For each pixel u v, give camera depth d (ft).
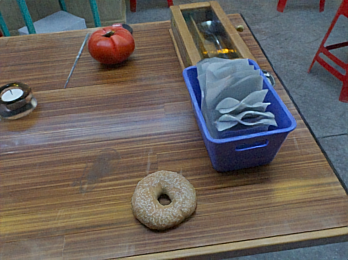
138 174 1.665
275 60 6.742
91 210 1.525
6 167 1.742
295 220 1.438
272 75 2.218
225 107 1.539
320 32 7.473
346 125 5.293
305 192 1.539
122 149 1.795
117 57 2.292
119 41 2.259
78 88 2.221
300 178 1.598
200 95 1.933
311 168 1.638
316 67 6.493
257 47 2.487
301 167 1.646
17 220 1.506
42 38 2.757
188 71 1.823
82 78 2.304
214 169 1.664
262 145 1.518
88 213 1.515
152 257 1.350
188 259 1.365
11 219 1.512
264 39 7.371
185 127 1.895
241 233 1.407
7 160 1.778
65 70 2.388
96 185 1.628
